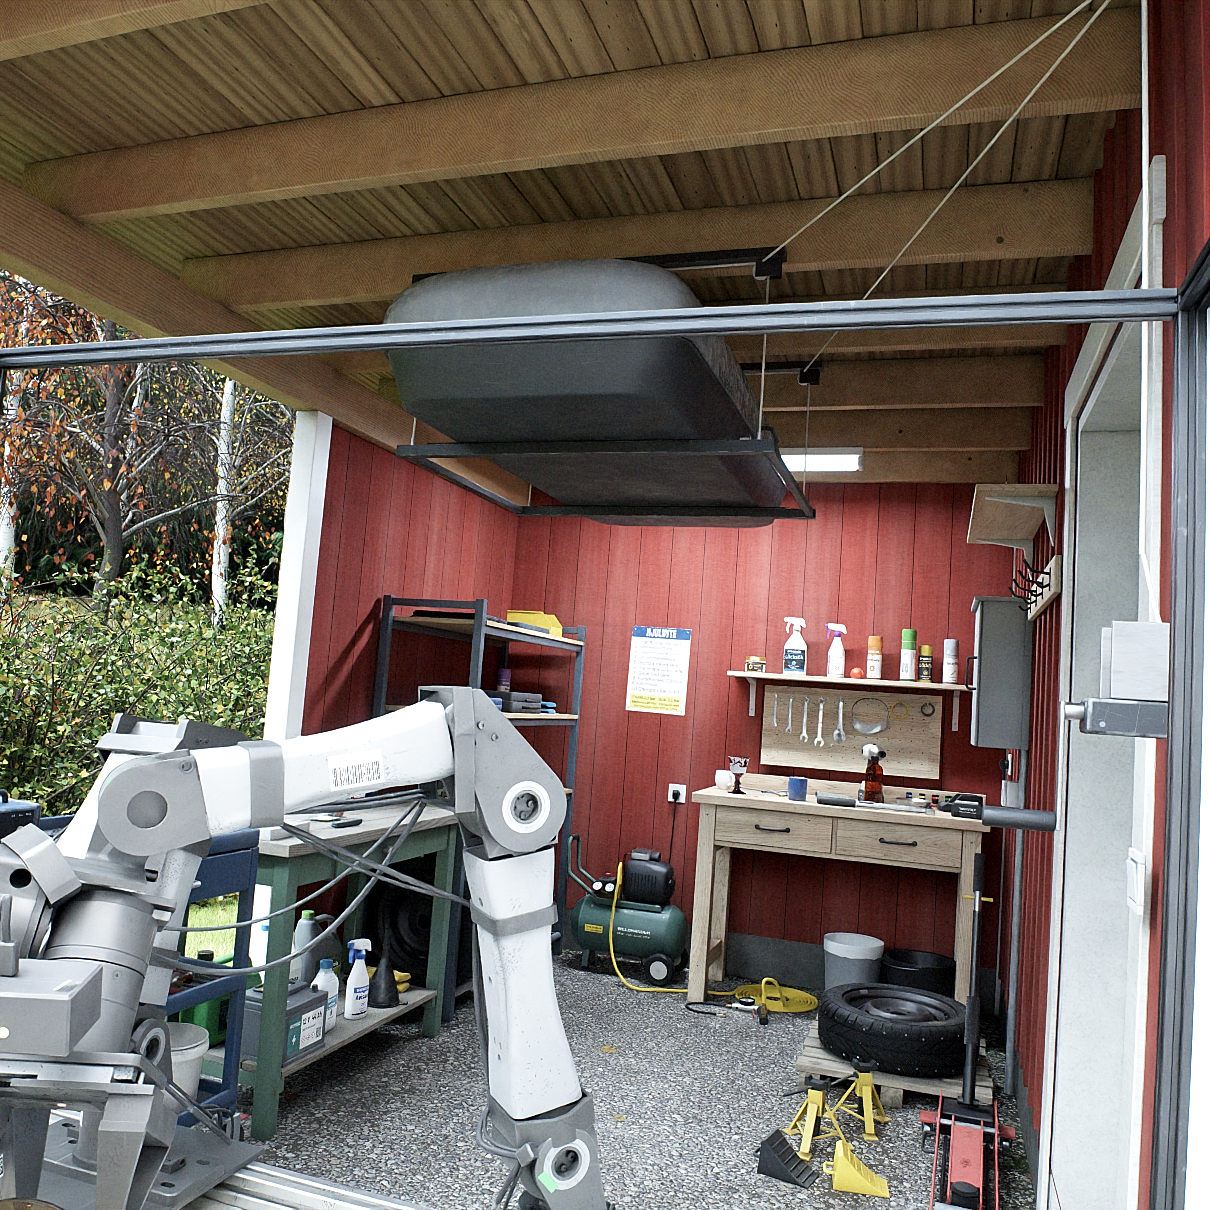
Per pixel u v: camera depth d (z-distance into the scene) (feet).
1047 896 8.769
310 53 6.607
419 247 9.211
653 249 8.444
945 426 13.122
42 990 1.640
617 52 6.386
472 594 15.746
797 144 7.290
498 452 8.322
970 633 14.704
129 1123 1.765
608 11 5.997
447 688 2.323
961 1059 10.682
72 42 5.718
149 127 7.656
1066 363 8.807
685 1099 10.318
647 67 6.519
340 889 12.523
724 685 15.809
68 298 8.370
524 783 2.361
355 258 9.432
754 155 7.485
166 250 9.962
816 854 13.478
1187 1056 2.302
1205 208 4.033
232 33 6.438
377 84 6.916
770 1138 8.817
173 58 6.745
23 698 18.395
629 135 6.484
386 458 13.173
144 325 8.933
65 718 19.436
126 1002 1.953
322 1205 2.854
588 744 16.429
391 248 9.311
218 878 7.923
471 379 7.131
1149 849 4.769
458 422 7.827
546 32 6.236
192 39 6.523
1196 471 2.439
